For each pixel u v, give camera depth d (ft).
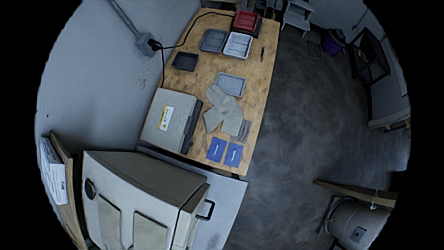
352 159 4.963
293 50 5.780
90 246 0.969
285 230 4.766
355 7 2.601
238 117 2.467
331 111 5.323
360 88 5.378
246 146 2.417
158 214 0.951
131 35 1.509
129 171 1.253
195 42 2.741
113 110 1.717
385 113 3.694
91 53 1.000
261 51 2.640
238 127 2.452
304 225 4.729
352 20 3.647
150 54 1.917
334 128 5.220
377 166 4.721
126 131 2.138
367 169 4.792
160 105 2.241
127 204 0.969
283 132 5.327
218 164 2.400
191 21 2.846
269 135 5.341
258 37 2.692
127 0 1.048
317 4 4.230
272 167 5.179
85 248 0.460
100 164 1.033
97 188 0.997
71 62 0.754
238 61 2.628
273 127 5.371
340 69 5.566
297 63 5.681
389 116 3.327
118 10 0.992
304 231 4.679
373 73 4.611
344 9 3.374
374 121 4.570
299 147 5.217
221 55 2.663
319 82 5.520
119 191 0.987
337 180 4.902
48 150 0.465
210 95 2.549
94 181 1.008
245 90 2.543
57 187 0.432
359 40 4.525
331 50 5.206
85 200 0.982
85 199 0.984
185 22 2.707
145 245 0.869
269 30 2.713
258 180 5.143
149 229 0.893
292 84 5.559
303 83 5.545
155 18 1.788
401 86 1.981
